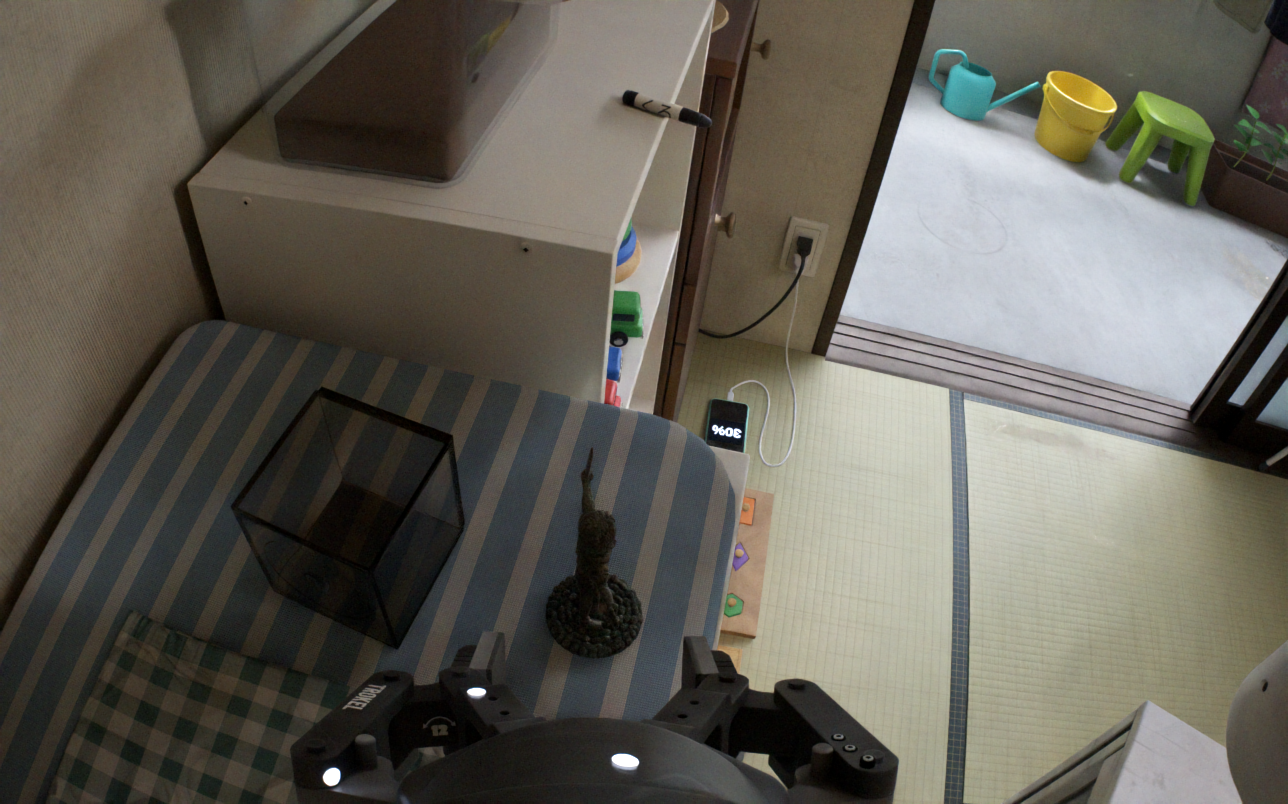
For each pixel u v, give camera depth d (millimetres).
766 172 1426
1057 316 1883
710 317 1692
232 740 346
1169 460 1625
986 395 1684
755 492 1461
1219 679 1284
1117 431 1662
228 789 330
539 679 399
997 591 1385
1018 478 1552
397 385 508
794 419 1587
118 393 497
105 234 447
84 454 468
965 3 2445
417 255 509
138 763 326
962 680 1271
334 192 498
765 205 1476
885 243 1975
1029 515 1497
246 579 412
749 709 224
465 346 560
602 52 643
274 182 501
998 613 1356
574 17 684
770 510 1440
